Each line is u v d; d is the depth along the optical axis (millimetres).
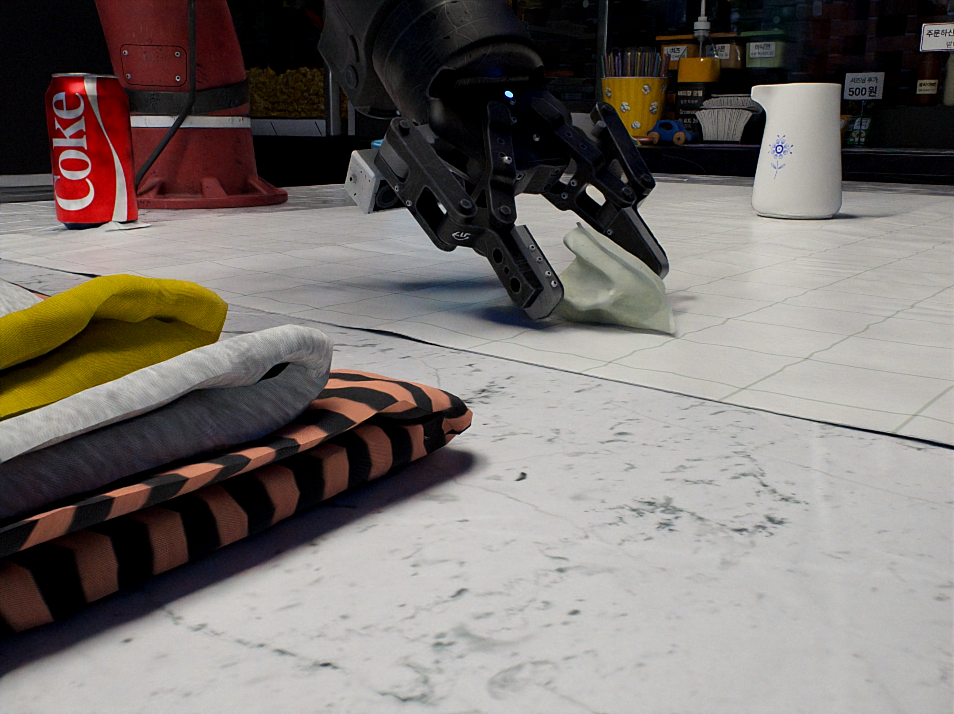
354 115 2792
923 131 2278
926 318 441
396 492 231
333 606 176
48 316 203
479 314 432
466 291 502
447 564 193
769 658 160
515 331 406
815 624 171
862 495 231
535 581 186
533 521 214
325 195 1168
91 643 163
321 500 218
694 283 533
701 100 2383
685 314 446
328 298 479
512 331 406
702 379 332
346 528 210
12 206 986
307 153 2799
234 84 1010
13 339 194
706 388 321
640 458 255
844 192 1283
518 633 167
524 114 459
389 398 229
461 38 439
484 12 448
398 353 370
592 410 298
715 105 2245
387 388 234
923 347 382
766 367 349
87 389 190
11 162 2363
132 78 978
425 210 423
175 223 825
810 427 283
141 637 165
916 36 3755
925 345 385
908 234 780
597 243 419
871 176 1850
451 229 410
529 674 155
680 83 2408
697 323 426
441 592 182
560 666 157
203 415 204
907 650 163
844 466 251
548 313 414
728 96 2246
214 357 204
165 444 194
